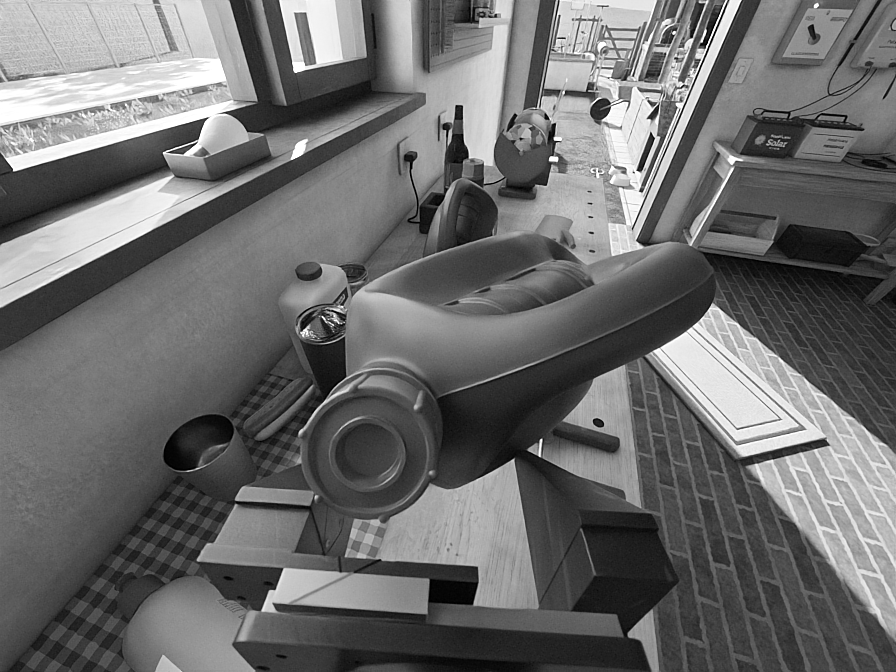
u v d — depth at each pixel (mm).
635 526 109
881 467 1455
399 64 963
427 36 982
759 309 2241
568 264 220
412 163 1034
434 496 484
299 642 81
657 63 10387
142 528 448
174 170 480
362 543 439
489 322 132
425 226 1029
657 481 1404
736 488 1386
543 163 1103
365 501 109
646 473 1428
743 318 2172
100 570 413
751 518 1303
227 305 524
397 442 107
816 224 2448
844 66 1928
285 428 558
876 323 2154
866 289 2427
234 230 507
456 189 632
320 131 675
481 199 709
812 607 1104
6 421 310
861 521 1297
